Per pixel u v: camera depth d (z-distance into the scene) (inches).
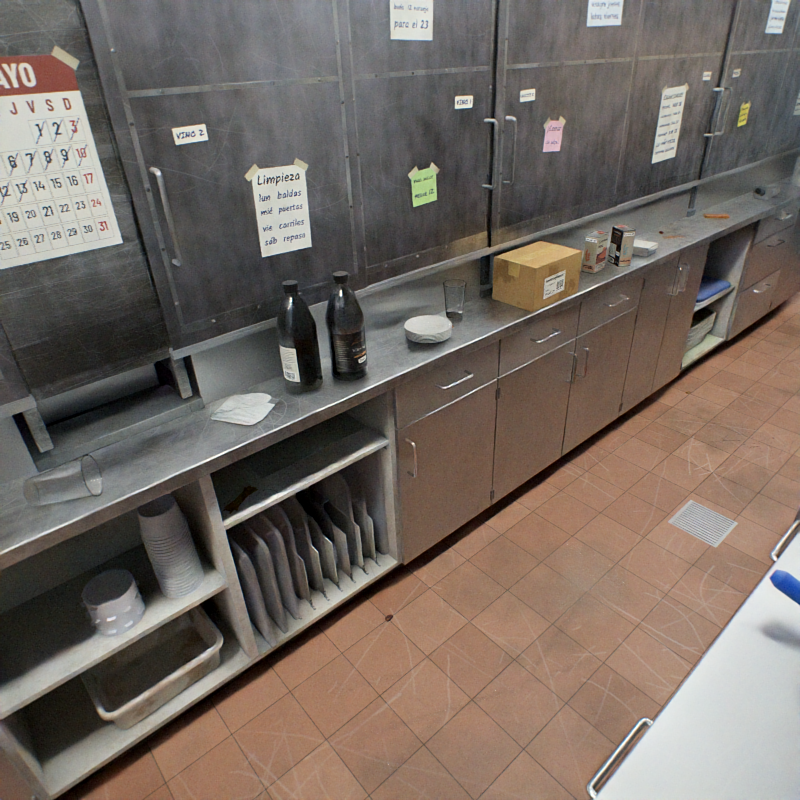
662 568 85.03
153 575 63.77
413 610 80.36
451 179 71.67
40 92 42.12
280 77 52.59
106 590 56.55
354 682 71.42
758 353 141.76
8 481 50.85
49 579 62.14
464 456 81.74
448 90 66.24
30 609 60.29
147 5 43.81
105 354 52.33
